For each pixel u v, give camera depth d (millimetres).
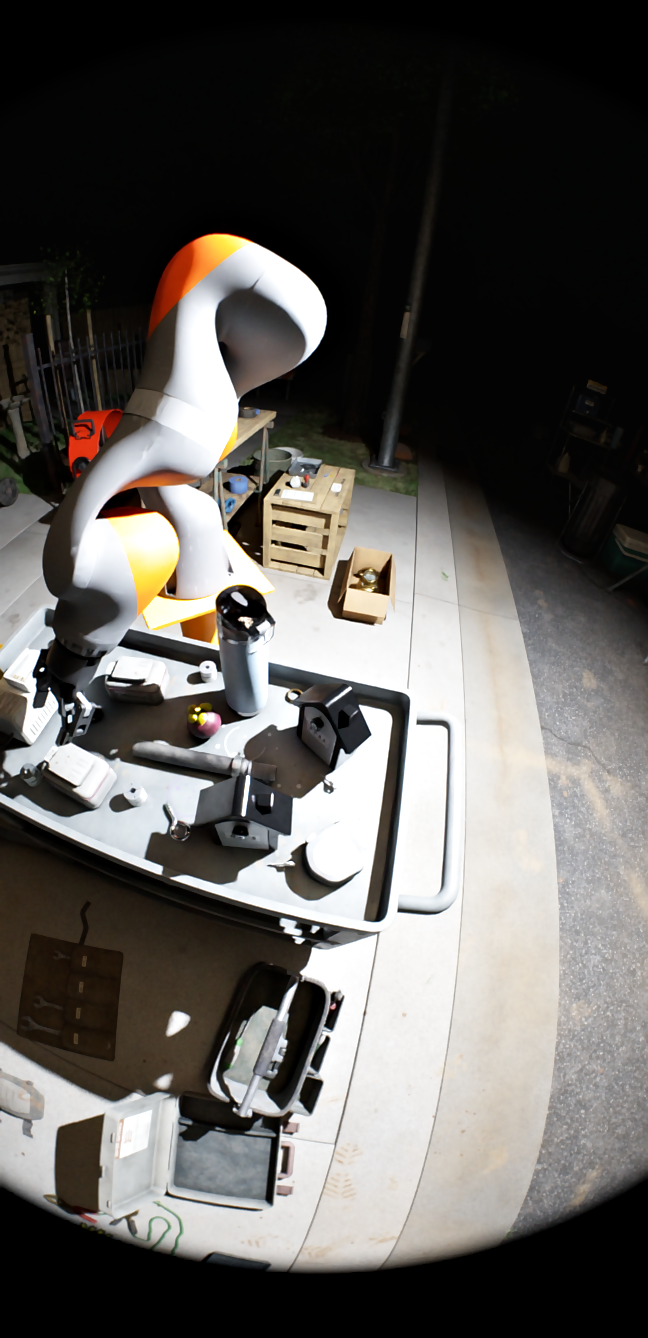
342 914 510
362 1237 335
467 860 1318
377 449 4249
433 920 1157
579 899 1200
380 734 736
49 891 1058
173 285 341
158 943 1019
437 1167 552
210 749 679
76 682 499
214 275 342
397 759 702
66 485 3016
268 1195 468
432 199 1965
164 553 464
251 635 560
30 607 1987
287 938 947
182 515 826
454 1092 747
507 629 2264
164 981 938
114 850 495
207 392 395
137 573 440
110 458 384
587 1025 856
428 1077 787
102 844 497
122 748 657
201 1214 377
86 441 2264
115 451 385
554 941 1094
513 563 2815
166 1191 428
